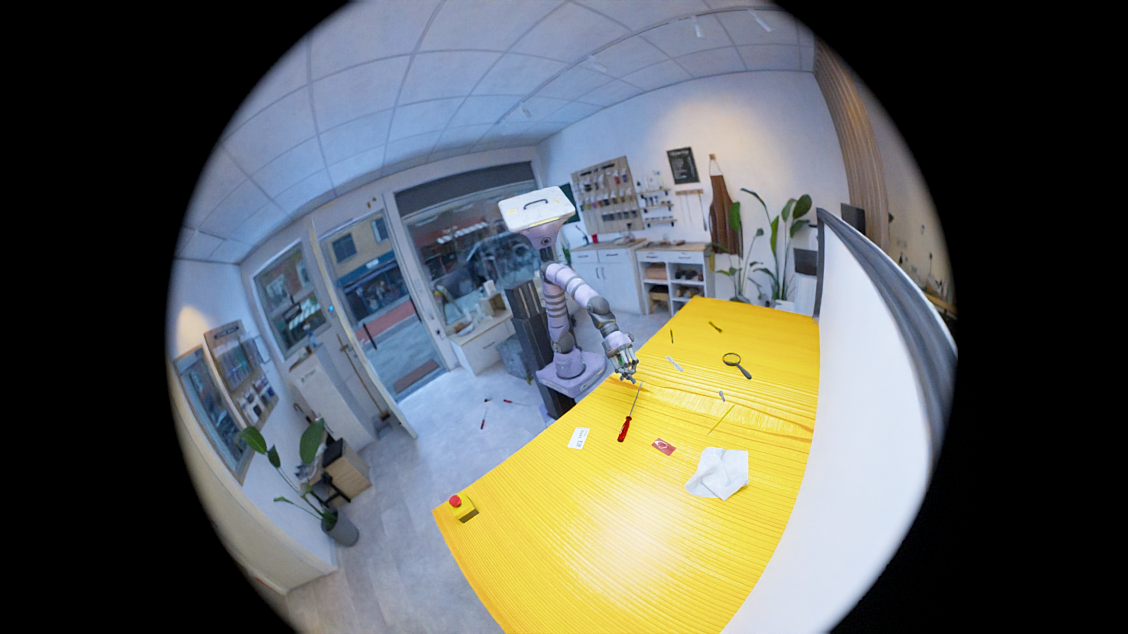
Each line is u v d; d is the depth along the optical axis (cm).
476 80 108.8
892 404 9.0
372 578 80.2
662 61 106.5
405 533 120.5
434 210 277.1
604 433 82.2
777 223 147.4
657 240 286.2
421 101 107.2
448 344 316.5
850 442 19.0
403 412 263.7
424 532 122.2
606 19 57.1
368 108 80.0
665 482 59.1
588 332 315.8
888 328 12.8
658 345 117.8
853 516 8.2
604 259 309.6
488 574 44.7
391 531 121.0
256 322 132.8
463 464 177.2
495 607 35.4
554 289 108.5
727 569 30.7
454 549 52.2
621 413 88.0
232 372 66.5
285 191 90.5
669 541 43.7
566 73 128.5
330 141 84.7
